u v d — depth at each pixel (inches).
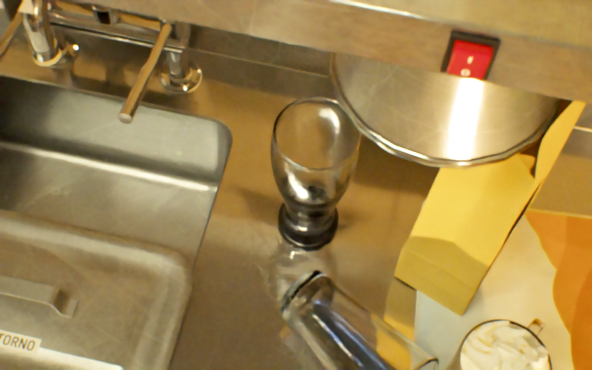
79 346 33.83
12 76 40.32
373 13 16.52
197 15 17.72
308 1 16.64
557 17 16.44
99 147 43.61
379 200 37.79
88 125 42.19
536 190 34.28
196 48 41.31
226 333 34.63
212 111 39.73
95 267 35.52
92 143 43.45
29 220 36.38
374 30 16.92
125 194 43.52
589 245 36.98
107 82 40.31
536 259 36.57
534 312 35.41
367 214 37.44
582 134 39.83
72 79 40.32
